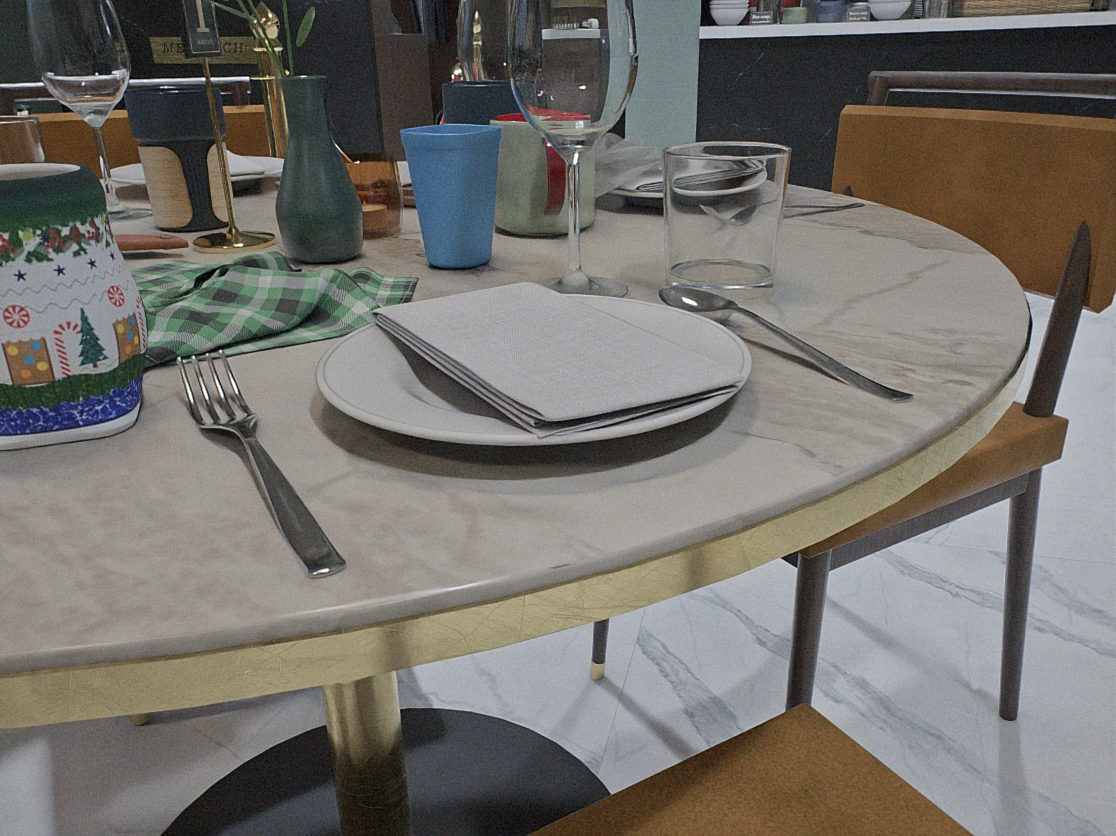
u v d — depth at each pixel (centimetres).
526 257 73.1
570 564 31.3
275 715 135.0
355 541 32.8
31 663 27.6
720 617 154.5
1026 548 118.2
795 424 41.5
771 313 57.4
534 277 67.2
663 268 68.8
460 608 30.0
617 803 57.3
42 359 38.6
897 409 42.8
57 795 122.4
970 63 353.2
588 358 41.8
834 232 79.0
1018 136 111.8
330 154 70.3
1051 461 111.1
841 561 98.7
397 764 97.5
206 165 83.6
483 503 35.2
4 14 477.1
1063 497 190.9
